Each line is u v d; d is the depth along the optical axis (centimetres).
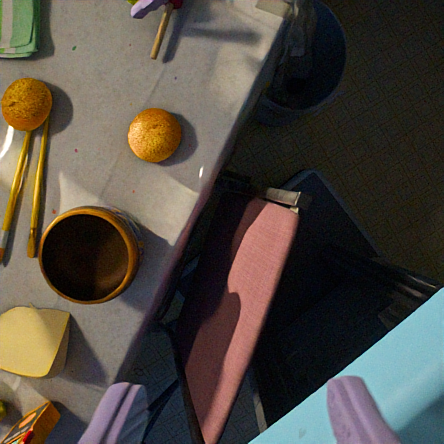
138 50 51.8
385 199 128.8
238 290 52.4
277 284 45.7
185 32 51.9
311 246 106.4
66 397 55.9
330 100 95.4
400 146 127.4
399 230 130.0
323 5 91.7
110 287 49.9
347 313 90.6
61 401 55.9
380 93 125.5
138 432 11.0
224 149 54.1
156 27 51.6
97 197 53.4
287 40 56.3
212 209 126.7
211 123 53.1
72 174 53.0
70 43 51.4
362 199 128.5
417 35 124.2
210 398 50.4
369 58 124.3
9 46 49.5
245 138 125.1
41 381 55.5
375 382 16.0
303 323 102.4
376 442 8.5
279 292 107.2
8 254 53.6
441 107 126.8
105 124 52.5
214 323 57.7
